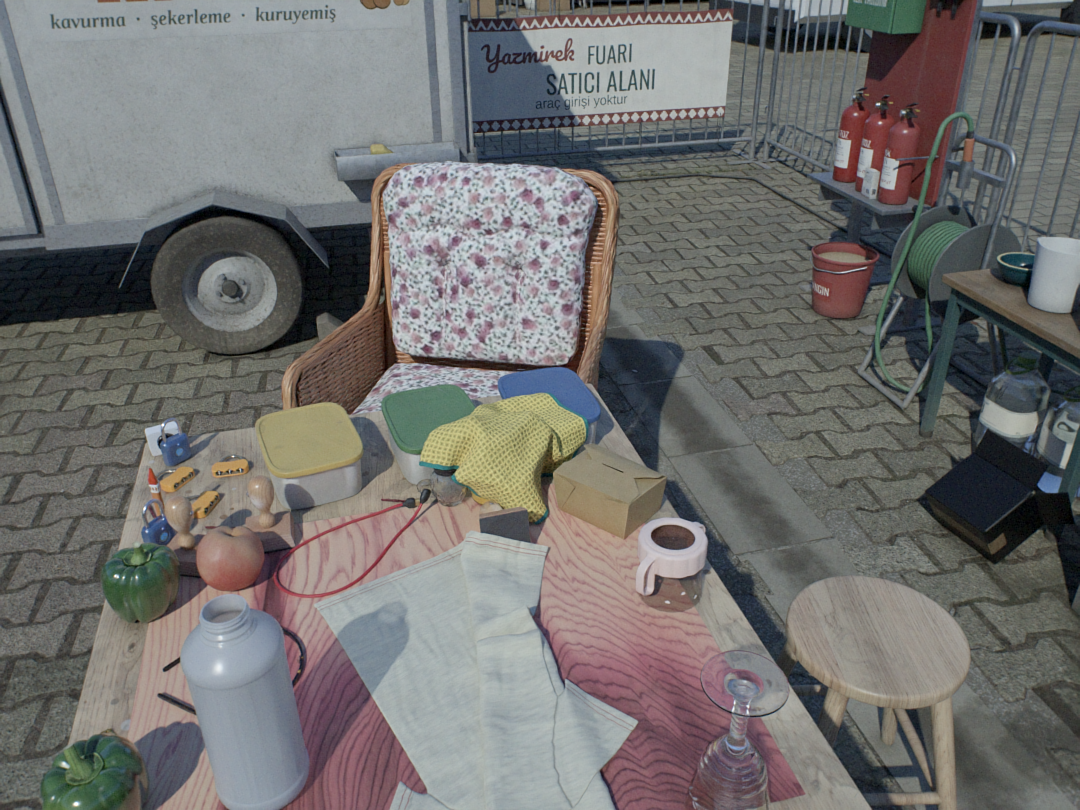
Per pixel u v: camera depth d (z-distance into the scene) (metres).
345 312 3.838
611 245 2.184
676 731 0.914
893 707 1.372
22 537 2.472
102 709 0.949
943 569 2.315
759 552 2.390
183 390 3.225
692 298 3.934
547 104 5.558
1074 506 2.547
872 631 1.492
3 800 1.738
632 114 5.719
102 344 3.578
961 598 2.214
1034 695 1.948
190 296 3.340
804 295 3.951
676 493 2.635
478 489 1.217
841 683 1.393
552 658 0.991
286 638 1.038
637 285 4.077
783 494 2.618
